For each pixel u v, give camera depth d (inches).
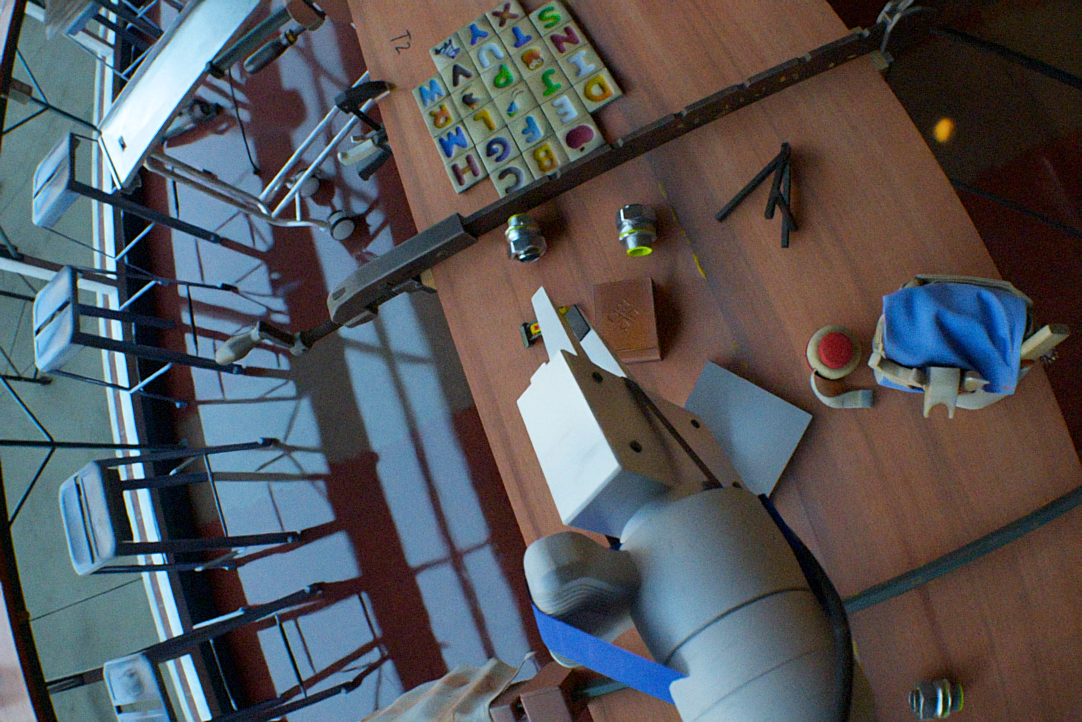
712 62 29.56
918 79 63.78
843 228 26.53
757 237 27.84
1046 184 57.32
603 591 8.83
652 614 8.68
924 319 20.90
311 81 95.68
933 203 25.18
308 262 89.91
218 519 90.48
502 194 32.15
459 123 33.72
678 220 29.22
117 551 57.98
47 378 112.20
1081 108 56.02
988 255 24.06
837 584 24.72
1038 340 18.26
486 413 31.25
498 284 31.92
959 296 20.97
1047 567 21.45
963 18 62.19
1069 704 19.87
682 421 12.88
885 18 24.47
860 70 26.93
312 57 96.63
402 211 85.17
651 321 27.89
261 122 98.52
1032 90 58.52
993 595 22.20
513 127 32.48
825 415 25.89
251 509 88.22
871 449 25.02
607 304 28.67
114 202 78.56
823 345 24.35
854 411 25.48
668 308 28.86
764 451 25.93
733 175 28.55
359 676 78.63
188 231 91.80
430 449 78.99
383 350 83.23
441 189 33.87
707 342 28.06
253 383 90.83
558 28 32.43
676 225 29.21
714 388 27.00
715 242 28.48
